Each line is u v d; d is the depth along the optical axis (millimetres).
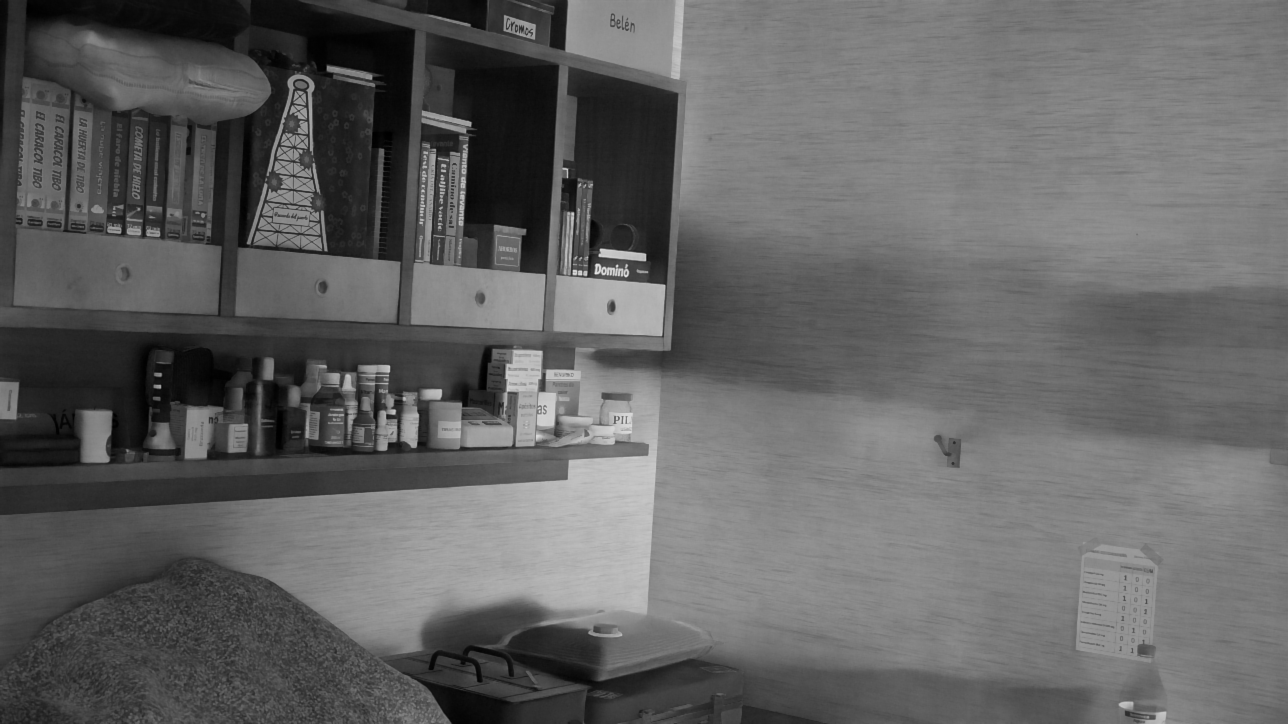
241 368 2831
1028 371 3369
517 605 3559
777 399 3720
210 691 2549
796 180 3697
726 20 3813
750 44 3773
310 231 2729
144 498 2769
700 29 3855
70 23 2271
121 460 2501
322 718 2622
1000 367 3405
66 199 2380
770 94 3740
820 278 3658
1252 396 3106
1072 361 3314
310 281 2694
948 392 3473
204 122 2430
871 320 3582
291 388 2774
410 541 3293
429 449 3048
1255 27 3111
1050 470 3339
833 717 3626
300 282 2678
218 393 2874
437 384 3295
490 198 3237
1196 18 3176
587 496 3722
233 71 2412
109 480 2465
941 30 3492
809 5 3683
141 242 2436
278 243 2681
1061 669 3320
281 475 2997
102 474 2455
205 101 2384
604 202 3548
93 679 2467
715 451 3817
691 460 3856
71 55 2226
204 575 2729
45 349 2605
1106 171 3277
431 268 2909
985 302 3426
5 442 2343
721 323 3811
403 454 2939
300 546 3070
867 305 3588
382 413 2960
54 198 2359
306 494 3046
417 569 3314
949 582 3467
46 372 2609
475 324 3006
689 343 3863
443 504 3360
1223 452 3137
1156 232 3217
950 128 3477
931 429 3495
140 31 2368
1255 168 3108
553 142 3145
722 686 3286
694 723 3222
